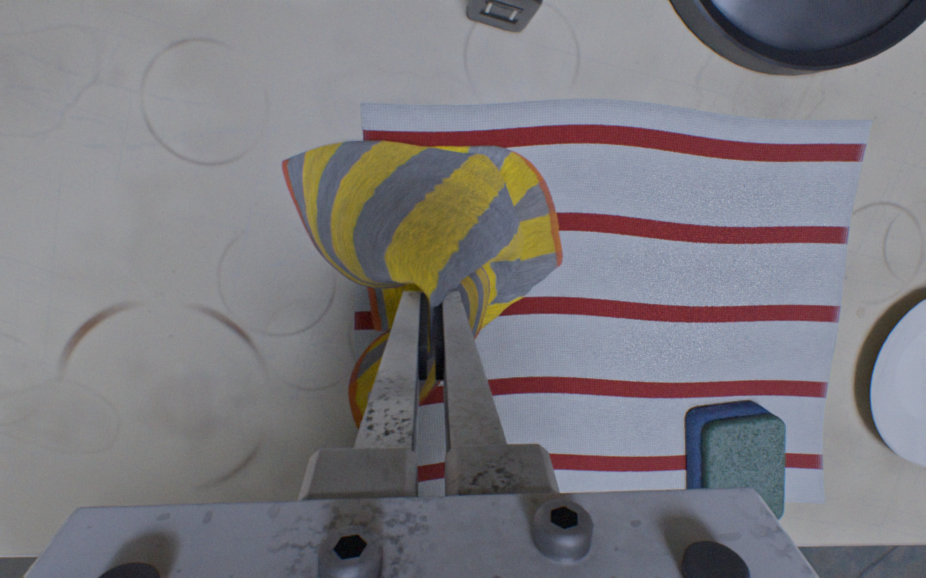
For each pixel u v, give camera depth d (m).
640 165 0.342
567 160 0.337
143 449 0.341
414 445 0.104
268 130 0.317
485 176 0.288
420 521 0.062
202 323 0.332
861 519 0.407
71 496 0.341
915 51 0.350
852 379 0.386
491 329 0.351
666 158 0.343
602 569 0.057
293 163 0.308
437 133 0.326
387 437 0.092
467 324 0.140
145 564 0.054
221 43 0.307
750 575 0.057
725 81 0.340
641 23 0.329
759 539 0.061
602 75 0.332
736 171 0.349
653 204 0.348
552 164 0.336
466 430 0.094
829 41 0.327
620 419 0.371
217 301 0.330
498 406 0.360
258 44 0.309
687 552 0.057
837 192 0.359
